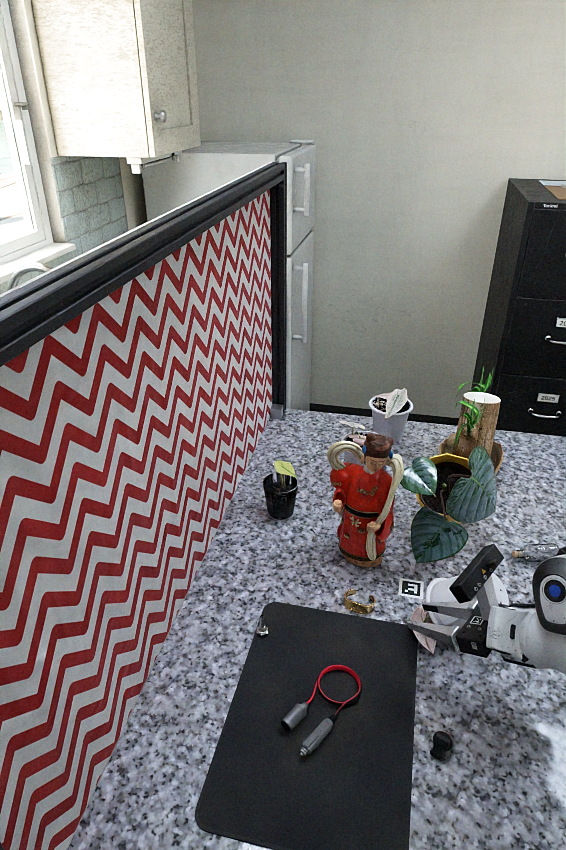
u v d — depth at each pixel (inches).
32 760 28.17
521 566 52.00
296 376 107.59
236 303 54.60
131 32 63.31
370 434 46.25
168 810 34.44
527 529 56.34
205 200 41.91
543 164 98.46
